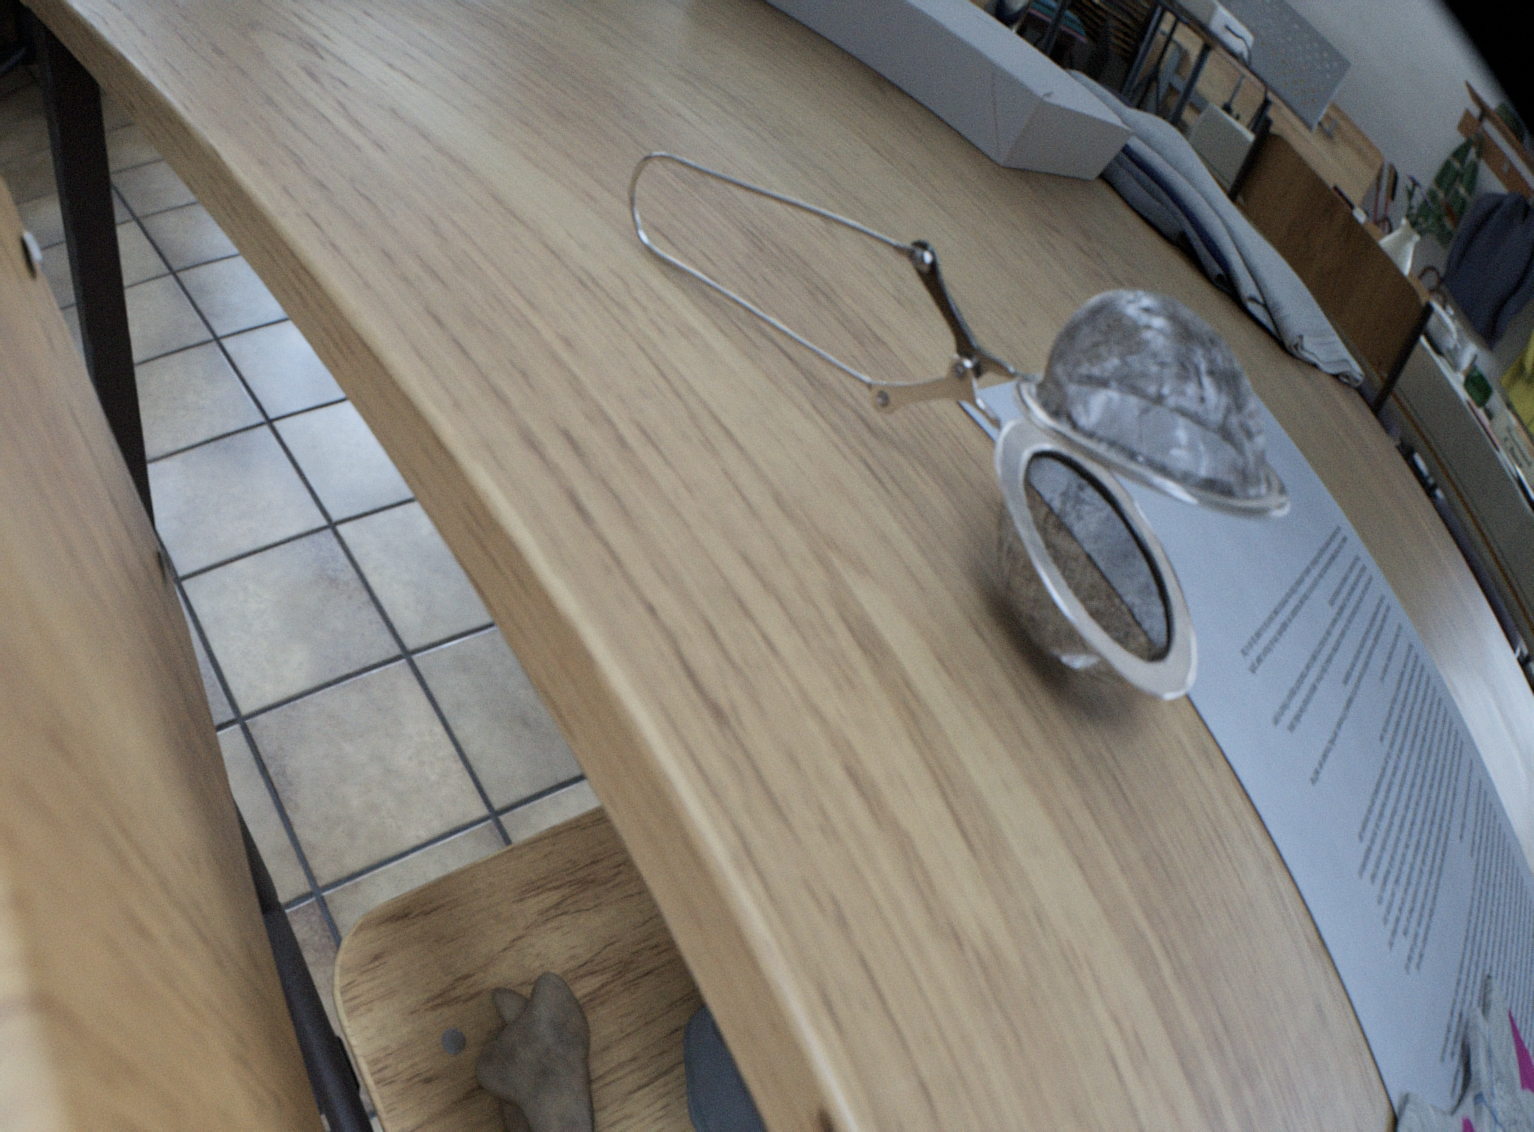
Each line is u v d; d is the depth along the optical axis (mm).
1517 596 554
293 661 1051
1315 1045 143
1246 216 790
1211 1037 142
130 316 1249
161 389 1192
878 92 276
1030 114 232
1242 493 100
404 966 464
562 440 176
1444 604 223
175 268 1290
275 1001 245
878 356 196
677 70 253
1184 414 122
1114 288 241
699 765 153
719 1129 427
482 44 247
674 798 153
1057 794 156
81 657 128
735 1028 159
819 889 147
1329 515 216
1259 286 264
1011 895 149
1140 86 1653
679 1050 455
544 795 1010
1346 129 1041
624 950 469
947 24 235
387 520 1118
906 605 168
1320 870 157
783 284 203
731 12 292
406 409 184
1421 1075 141
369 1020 456
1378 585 208
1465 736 190
